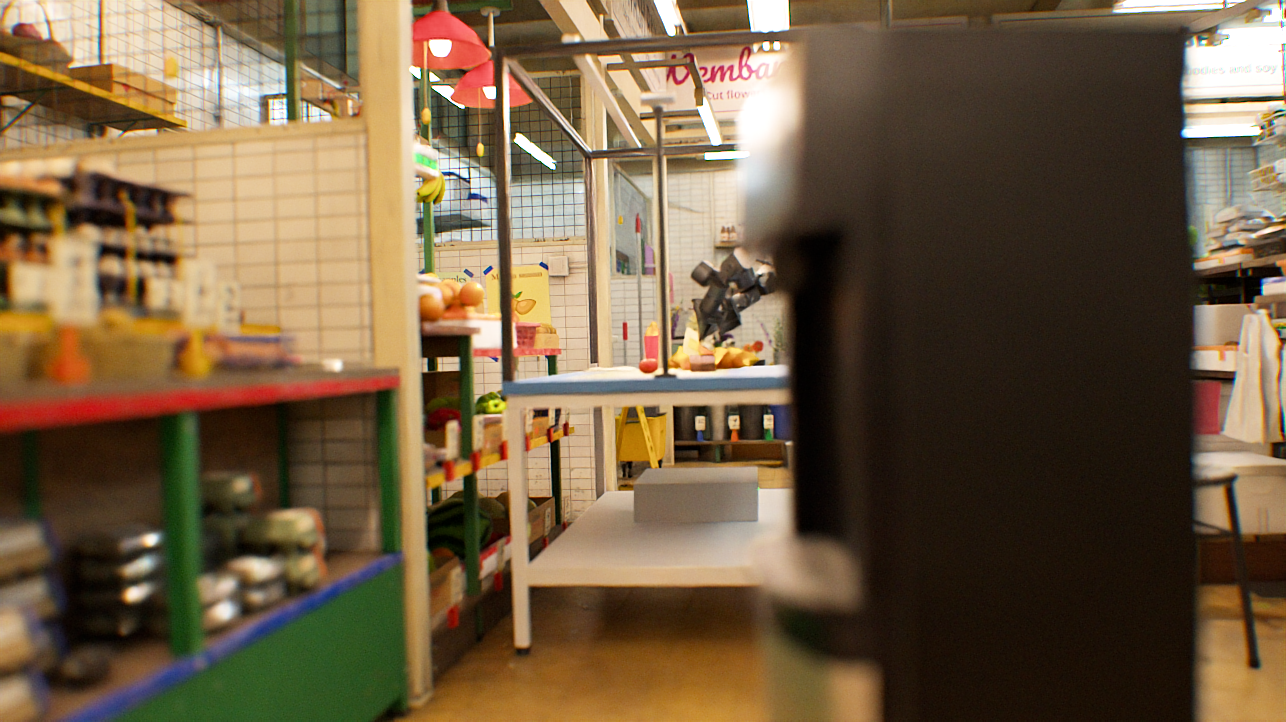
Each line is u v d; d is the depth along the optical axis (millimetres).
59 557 1540
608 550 2846
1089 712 831
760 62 6923
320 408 2278
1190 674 835
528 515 3507
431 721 2177
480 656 2650
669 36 2573
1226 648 2483
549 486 4772
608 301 4736
